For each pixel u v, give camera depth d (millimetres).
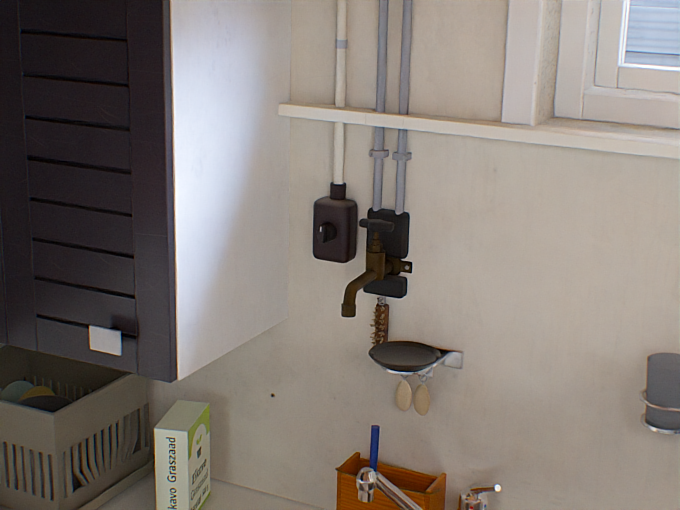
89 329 1694
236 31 1698
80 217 1686
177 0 1553
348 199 1859
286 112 1840
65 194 1688
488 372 1838
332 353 1965
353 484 1911
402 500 1771
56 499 1946
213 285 1750
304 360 1995
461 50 1722
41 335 1782
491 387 1842
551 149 1697
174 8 1550
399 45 1765
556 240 1729
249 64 1746
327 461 2027
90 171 1655
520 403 1826
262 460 2093
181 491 1960
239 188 1775
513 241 1762
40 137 1682
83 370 2193
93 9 1581
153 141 1590
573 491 1822
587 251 1712
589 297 1728
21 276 1769
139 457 2146
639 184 1651
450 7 1713
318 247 1871
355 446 1992
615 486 1787
